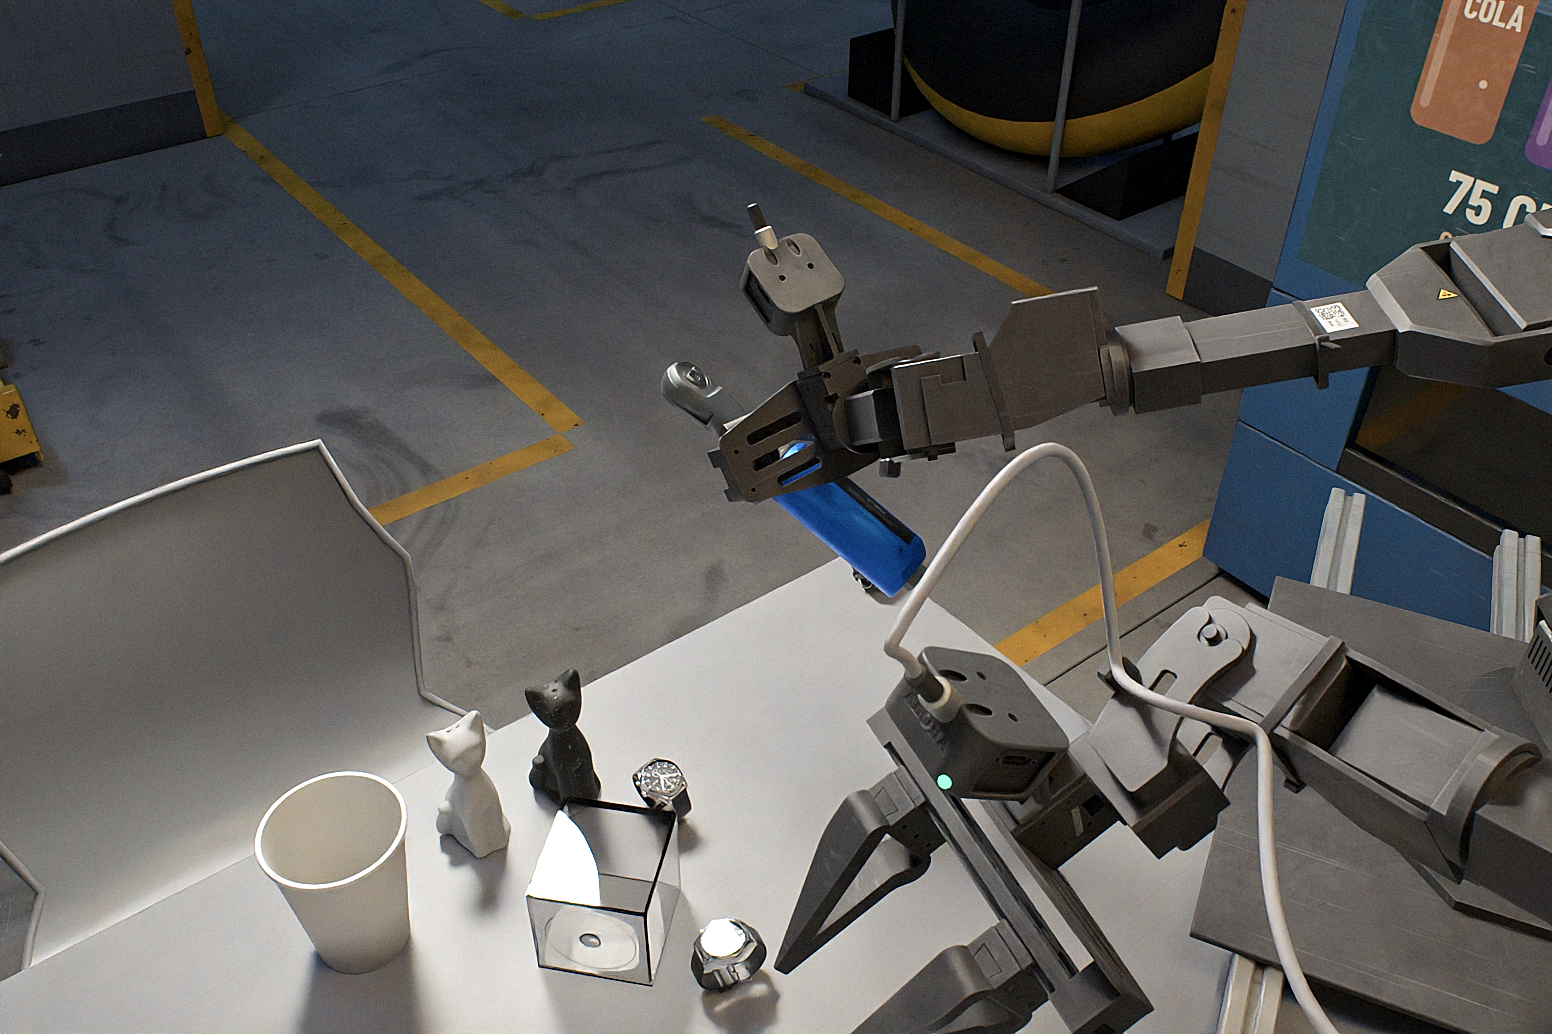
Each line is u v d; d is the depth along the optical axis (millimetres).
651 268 3158
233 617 1227
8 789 1129
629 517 2407
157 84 3591
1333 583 1128
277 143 3719
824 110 3948
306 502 1218
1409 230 1740
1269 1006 810
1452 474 1975
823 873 532
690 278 3120
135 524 1142
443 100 3983
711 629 1113
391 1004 839
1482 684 904
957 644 1101
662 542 2352
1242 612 495
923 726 437
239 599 1223
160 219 3338
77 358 2817
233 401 2693
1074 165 3578
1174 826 486
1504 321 656
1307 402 1966
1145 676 495
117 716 1186
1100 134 3338
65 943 1162
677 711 1039
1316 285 1881
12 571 1080
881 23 4576
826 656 1089
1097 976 460
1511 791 416
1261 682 475
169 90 3617
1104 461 2557
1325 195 1817
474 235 3285
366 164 3613
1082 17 3318
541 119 3874
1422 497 1874
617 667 2106
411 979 853
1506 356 638
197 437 2592
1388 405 1970
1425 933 844
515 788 977
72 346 2855
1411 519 1899
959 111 3554
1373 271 1802
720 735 1020
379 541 1271
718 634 1108
